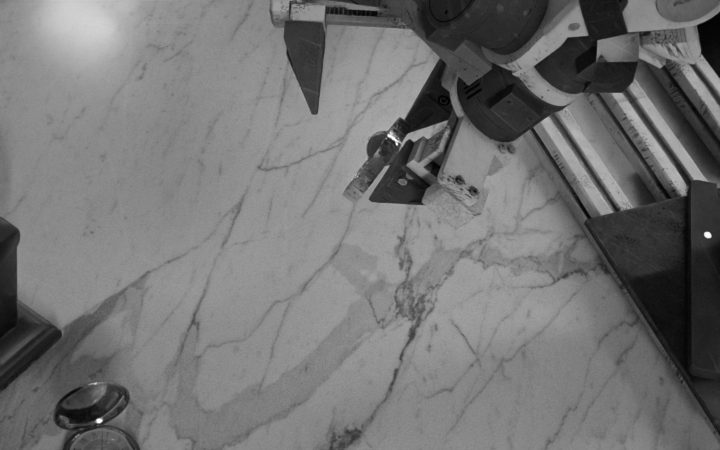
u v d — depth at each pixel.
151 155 1.264
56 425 1.095
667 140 1.317
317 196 1.262
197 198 1.243
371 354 1.173
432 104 1.103
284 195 1.258
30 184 1.226
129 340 1.148
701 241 1.231
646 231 1.241
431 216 1.267
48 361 1.127
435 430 1.139
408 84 1.358
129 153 1.262
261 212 1.243
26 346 1.110
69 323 1.150
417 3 0.981
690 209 1.252
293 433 1.119
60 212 1.213
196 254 1.207
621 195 1.270
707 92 1.362
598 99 1.363
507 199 1.291
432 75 1.097
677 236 1.243
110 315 1.160
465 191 0.995
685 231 1.247
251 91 1.325
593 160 1.290
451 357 1.182
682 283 1.213
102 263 1.189
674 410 1.182
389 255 1.235
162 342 1.152
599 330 1.219
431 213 1.269
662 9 0.927
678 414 1.180
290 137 1.298
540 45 0.948
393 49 1.383
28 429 1.090
